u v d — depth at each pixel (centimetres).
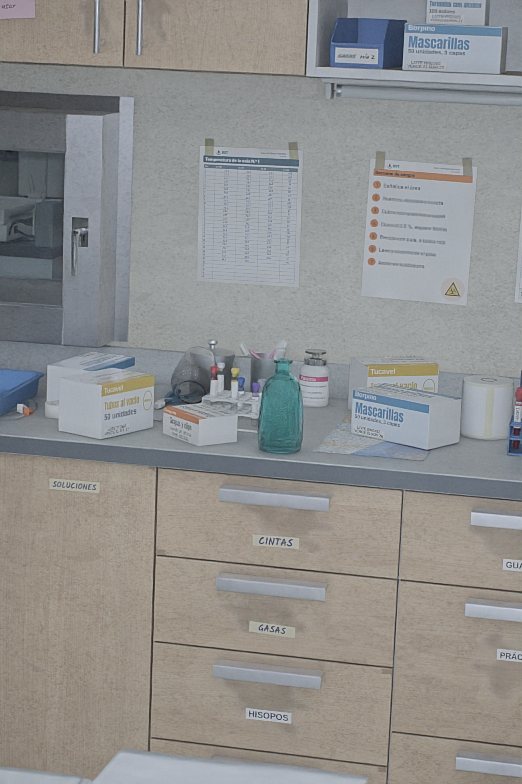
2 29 373.6
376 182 395.0
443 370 399.2
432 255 395.2
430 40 360.7
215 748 362.7
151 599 360.2
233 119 399.5
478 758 348.5
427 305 397.5
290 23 361.0
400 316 399.1
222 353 399.0
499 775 351.1
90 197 397.1
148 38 367.5
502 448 362.8
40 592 364.9
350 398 390.7
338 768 357.9
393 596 349.5
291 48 361.8
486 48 358.7
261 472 348.4
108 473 357.5
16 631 367.5
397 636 350.7
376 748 355.5
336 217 398.4
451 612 347.6
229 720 361.0
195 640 359.6
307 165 397.8
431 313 397.6
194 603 358.4
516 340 394.7
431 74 357.0
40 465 360.3
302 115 396.2
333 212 398.4
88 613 363.5
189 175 403.8
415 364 384.9
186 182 404.2
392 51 369.8
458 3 361.2
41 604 365.3
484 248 392.7
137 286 410.6
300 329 404.4
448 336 397.6
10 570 365.5
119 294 411.5
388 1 386.6
